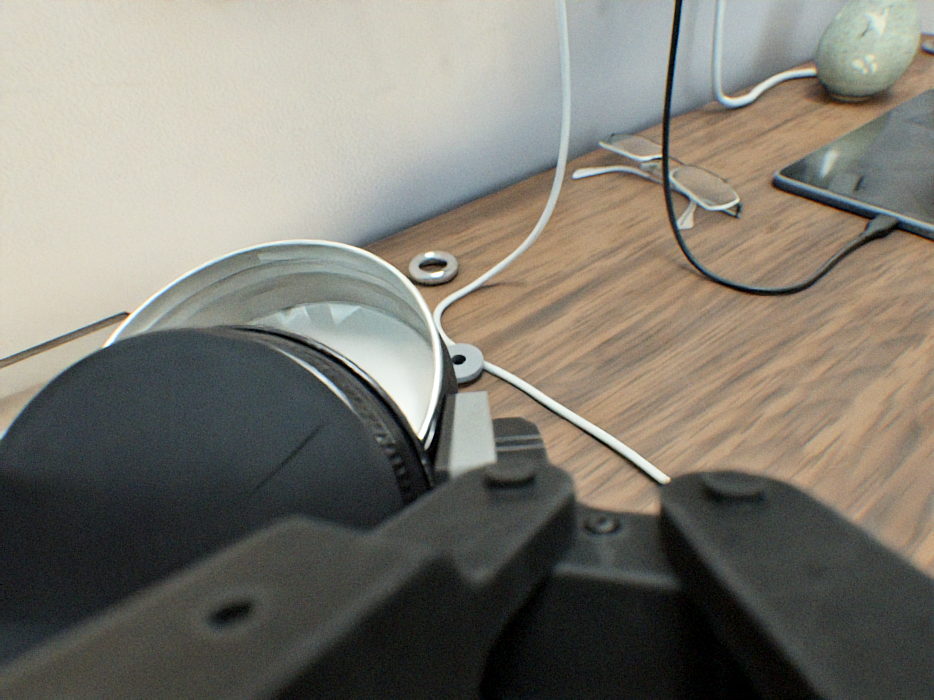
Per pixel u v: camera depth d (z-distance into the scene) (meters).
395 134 0.386
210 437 0.078
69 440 0.081
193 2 0.284
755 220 0.386
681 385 0.277
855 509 0.221
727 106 0.530
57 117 0.274
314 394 0.077
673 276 0.344
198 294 0.120
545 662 0.051
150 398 0.080
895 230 0.364
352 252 0.113
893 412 0.255
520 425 0.089
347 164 0.376
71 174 0.289
